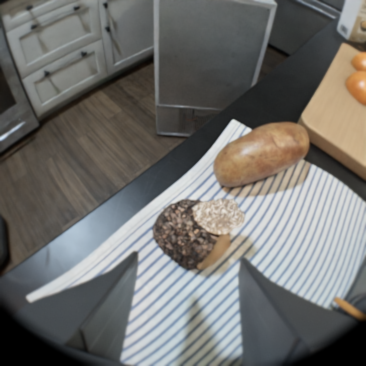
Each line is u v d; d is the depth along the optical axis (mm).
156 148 1386
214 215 157
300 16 1826
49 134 1384
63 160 1267
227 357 113
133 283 93
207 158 253
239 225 148
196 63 1069
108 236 188
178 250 150
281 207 217
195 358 113
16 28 929
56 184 1156
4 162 1190
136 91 1710
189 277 168
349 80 328
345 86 335
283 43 2106
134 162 1309
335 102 303
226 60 1050
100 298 58
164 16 907
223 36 963
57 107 1527
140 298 151
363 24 500
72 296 55
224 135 276
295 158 207
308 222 204
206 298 155
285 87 350
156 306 147
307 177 241
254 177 207
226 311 146
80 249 175
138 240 188
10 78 1023
